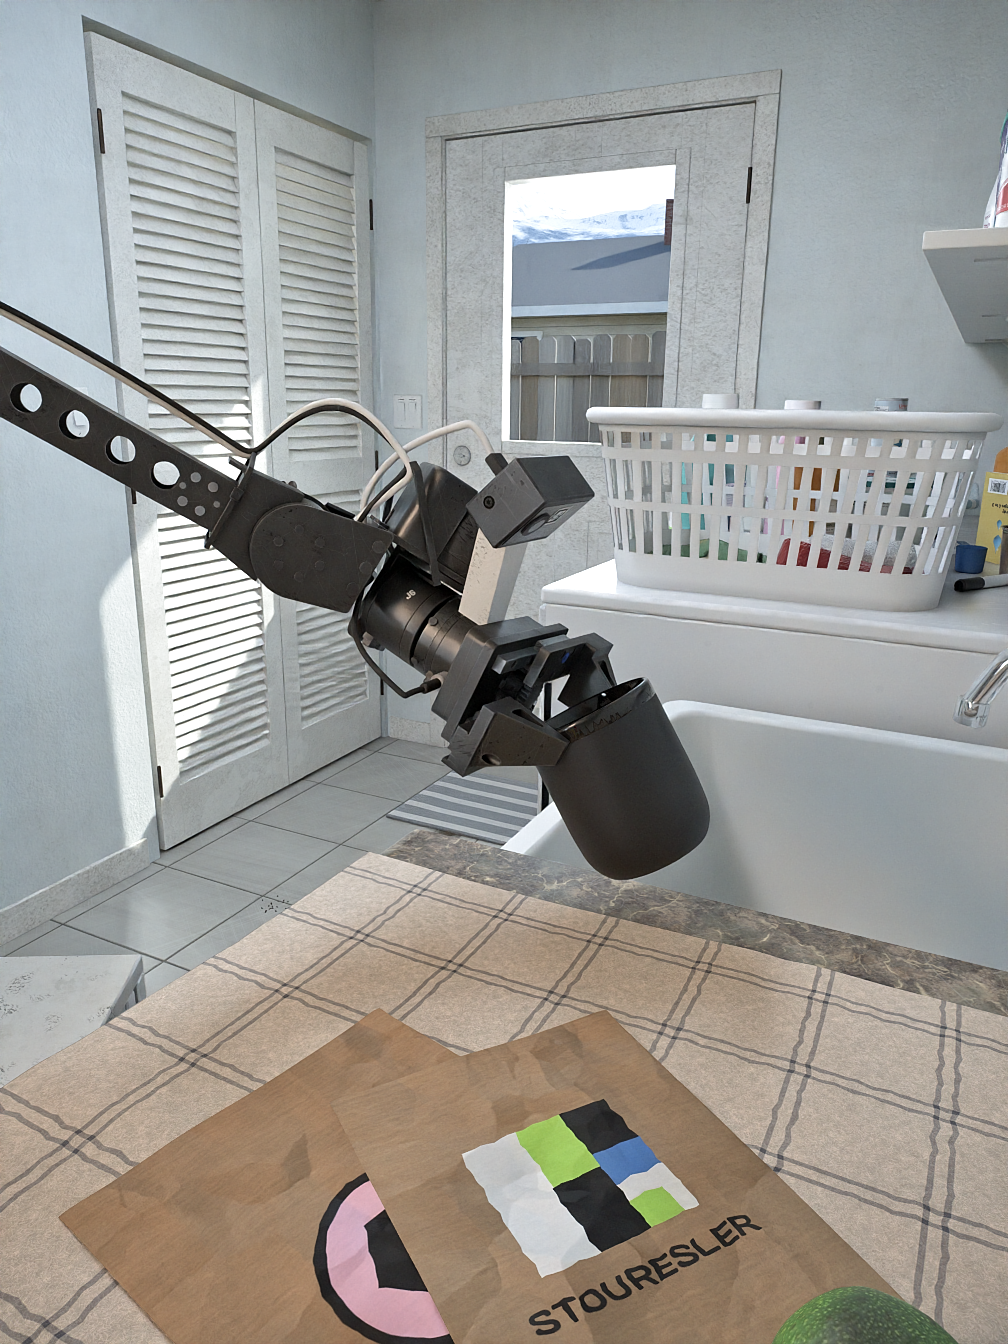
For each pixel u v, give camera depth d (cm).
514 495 53.1
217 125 245.3
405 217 305.9
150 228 231.3
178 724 263.5
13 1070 61.3
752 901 121.1
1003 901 107.5
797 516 122.0
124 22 216.0
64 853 232.3
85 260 215.4
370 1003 51.1
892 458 114.6
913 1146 41.7
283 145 267.7
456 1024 49.5
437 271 303.7
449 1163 40.2
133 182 226.5
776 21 245.3
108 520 230.8
